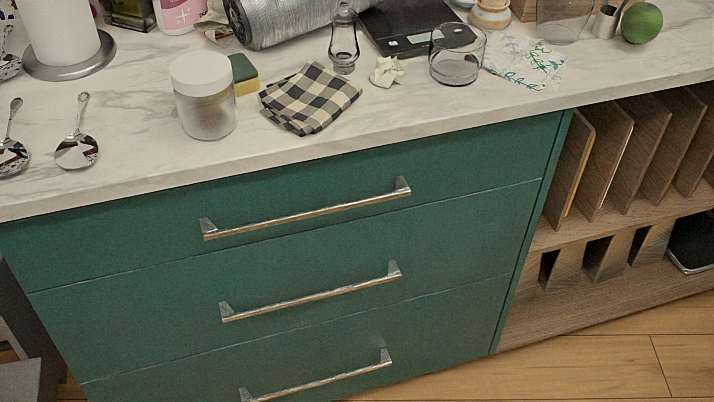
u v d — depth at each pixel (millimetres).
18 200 804
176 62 843
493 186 1116
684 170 1399
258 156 874
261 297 1130
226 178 913
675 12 1162
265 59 1028
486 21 1075
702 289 1710
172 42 1058
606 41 1087
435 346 1456
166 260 990
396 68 1003
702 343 1725
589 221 1354
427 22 1084
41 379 1354
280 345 1255
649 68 1034
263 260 1062
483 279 1324
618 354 1698
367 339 1341
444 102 959
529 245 1284
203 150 875
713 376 1655
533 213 1211
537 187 1158
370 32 1058
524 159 1091
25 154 851
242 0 960
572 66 1032
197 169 856
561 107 995
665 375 1656
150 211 911
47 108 933
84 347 1074
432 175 1046
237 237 1004
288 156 891
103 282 981
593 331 1746
